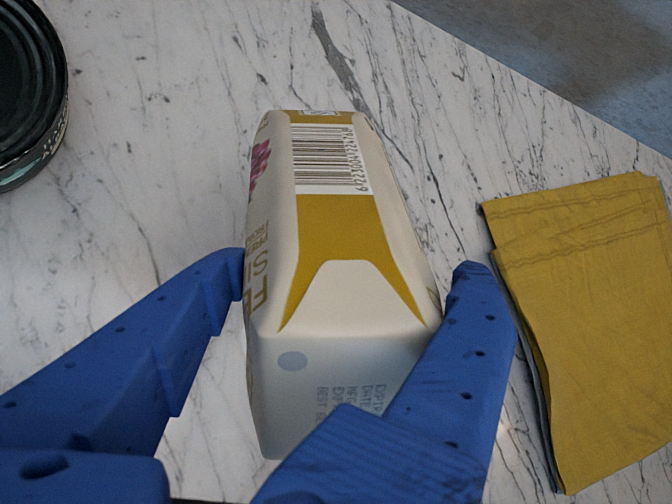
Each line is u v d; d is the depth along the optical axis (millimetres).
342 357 97
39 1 236
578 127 360
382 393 105
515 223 316
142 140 243
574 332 315
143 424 86
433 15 488
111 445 76
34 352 212
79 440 70
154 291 102
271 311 96
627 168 373
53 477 52
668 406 333
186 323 98
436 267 295
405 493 51
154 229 239
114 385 80
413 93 309
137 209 237
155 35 254
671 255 362
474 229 310
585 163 357
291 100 277
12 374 208
